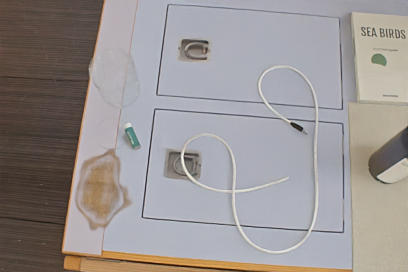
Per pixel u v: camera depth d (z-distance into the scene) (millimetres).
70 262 791
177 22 912
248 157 825
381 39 884
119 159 824
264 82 871
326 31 906
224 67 881
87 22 1361
